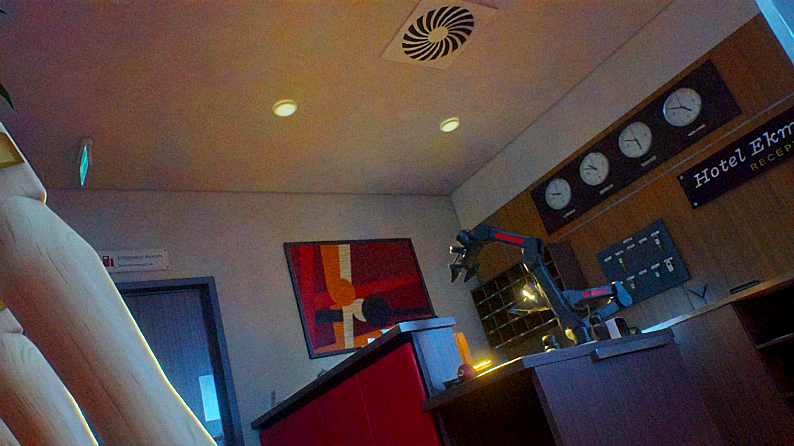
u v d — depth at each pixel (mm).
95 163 3751
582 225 4495
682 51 3871
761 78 3482
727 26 3646
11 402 277
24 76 2963
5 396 277
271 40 3201
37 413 277
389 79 3803
